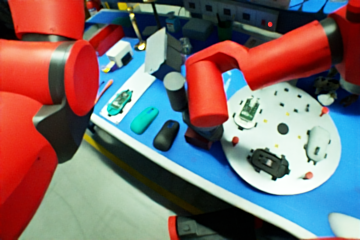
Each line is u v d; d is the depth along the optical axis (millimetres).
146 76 773
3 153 110
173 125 630
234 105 612
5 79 140
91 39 921
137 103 717
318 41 202
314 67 219
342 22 185
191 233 1027
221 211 1093
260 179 480
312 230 412
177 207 1322
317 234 407
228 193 508
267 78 260
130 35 985
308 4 990
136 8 3083
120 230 1272
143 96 730
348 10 171
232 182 521
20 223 115
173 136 610
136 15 1117
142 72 790
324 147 458
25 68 140
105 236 1256
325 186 458
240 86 688
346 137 519
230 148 541
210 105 296
